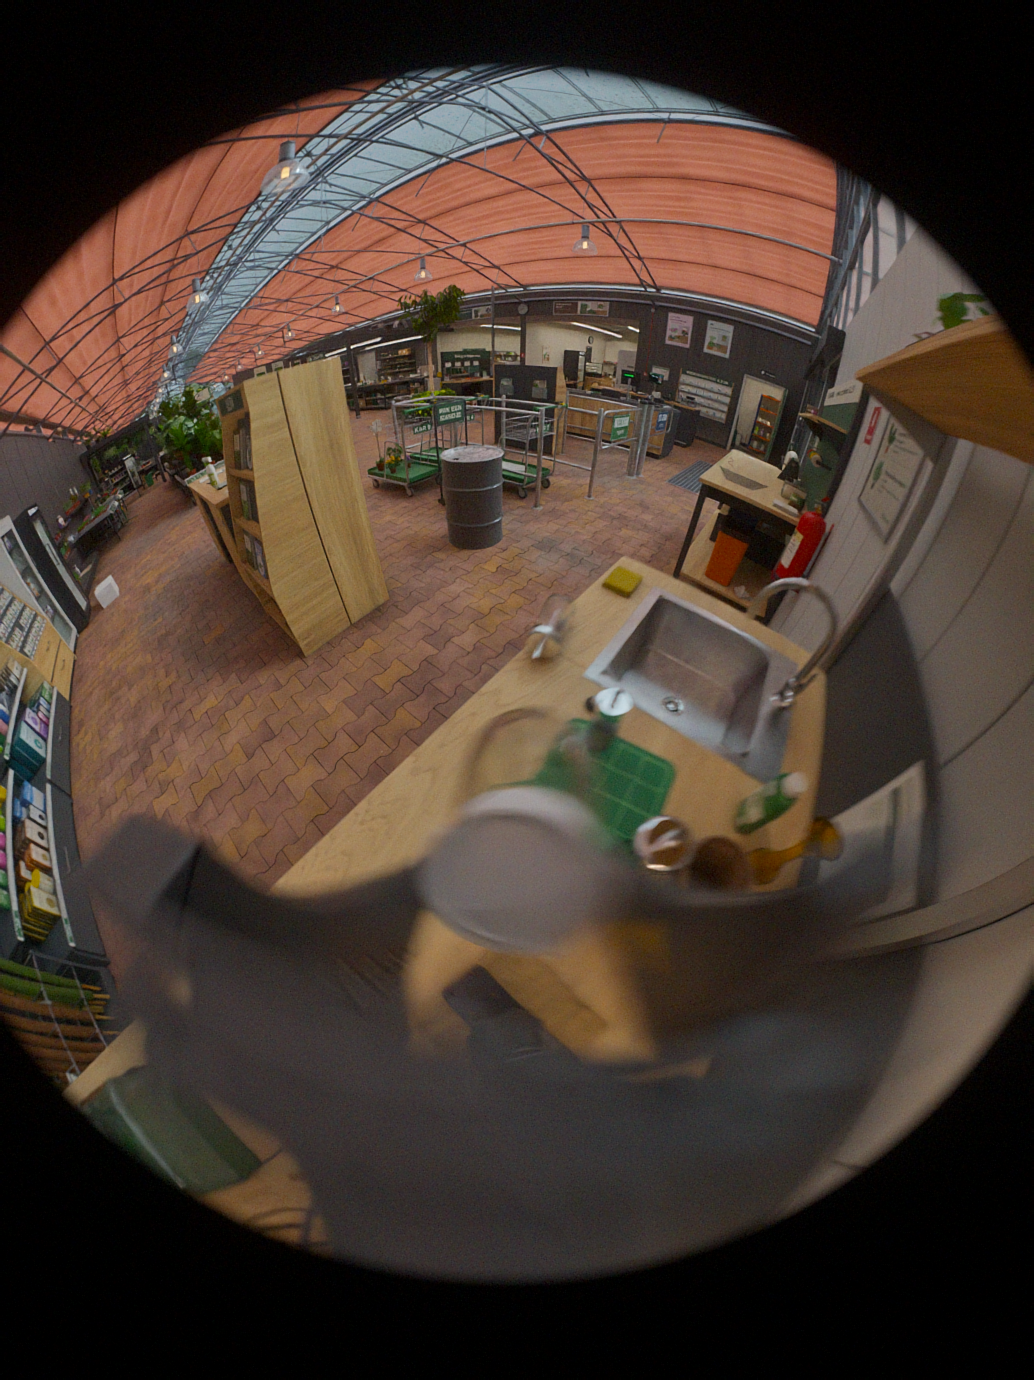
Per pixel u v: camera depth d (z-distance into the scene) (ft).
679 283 13.489
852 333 2.927
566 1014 1.058
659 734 2.029
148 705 5.504
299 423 3.923
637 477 13.539
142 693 5.713
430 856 0.339
